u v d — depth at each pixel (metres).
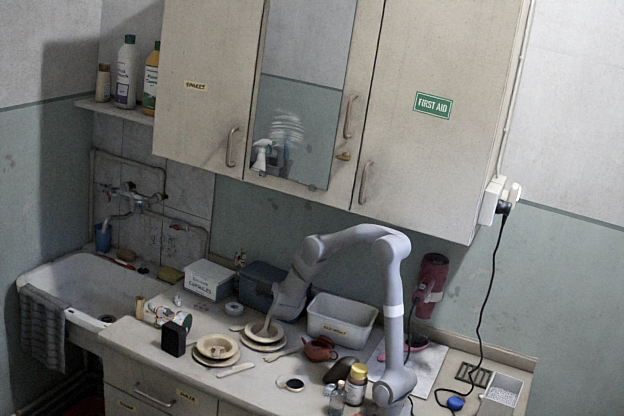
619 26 1.491
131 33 2.103
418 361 1.798
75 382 2.520
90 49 2.140
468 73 1.320
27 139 1.975
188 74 1.604
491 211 1.417
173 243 2.251
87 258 2.300
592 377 1.758
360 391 1.549
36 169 2.052
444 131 1.375
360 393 1.552
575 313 1.734
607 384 1.744
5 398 2.146
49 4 1.893
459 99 1.343
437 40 1.328
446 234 1.436
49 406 2.408
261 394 1.563
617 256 1.644
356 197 1.503
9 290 2.061
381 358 1.762
